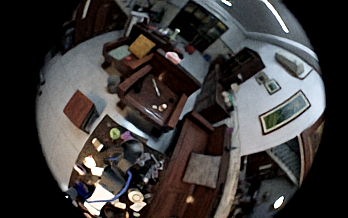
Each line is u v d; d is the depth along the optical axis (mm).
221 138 1205
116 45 1085
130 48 1191
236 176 763
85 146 387
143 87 1156
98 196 85
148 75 1295
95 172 332
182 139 1162
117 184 151
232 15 2463
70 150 434
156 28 1390
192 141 1241
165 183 755
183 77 1211
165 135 1464
